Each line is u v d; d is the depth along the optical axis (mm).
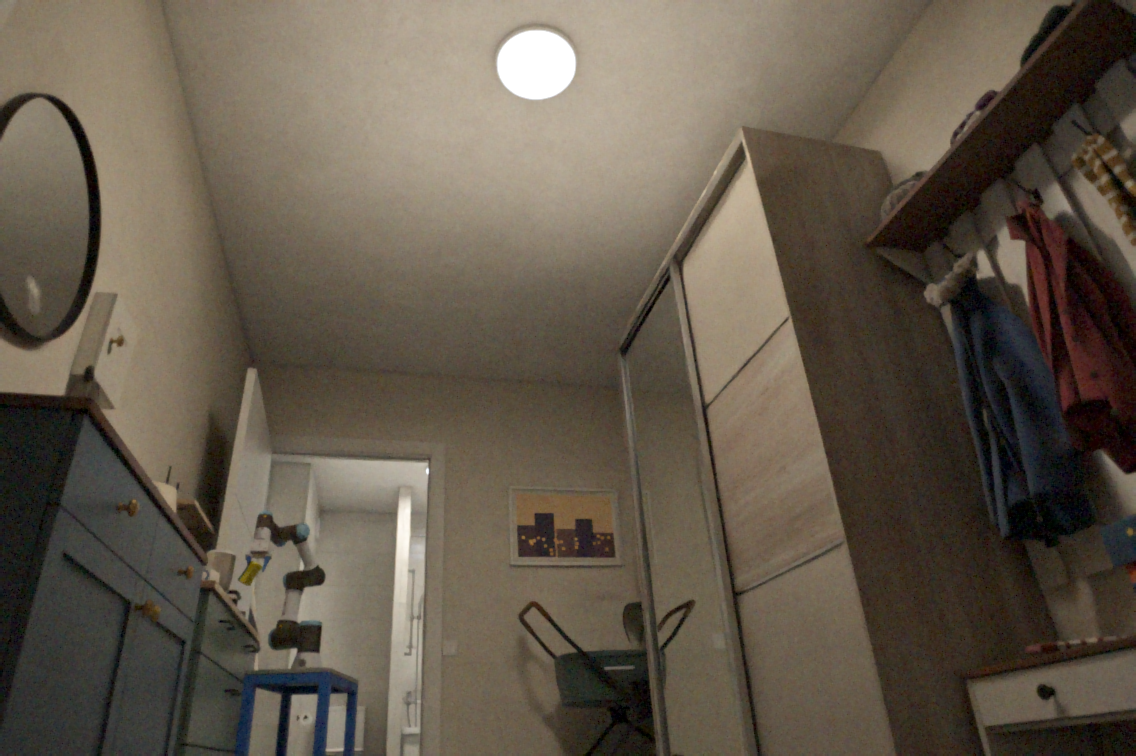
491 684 3885
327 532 6494
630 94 2837
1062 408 1692
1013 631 1849
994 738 1647
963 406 2205
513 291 3971
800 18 2569
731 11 2533
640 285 3991
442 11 2471
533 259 3732
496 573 4194
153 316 2557
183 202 2805
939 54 2471
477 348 4481
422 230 3481
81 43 1804
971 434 2155
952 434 2136
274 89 2707
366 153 3025
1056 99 1885
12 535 997
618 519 4529
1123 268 1770
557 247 3658
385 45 2575
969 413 1973
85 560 1139
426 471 5780
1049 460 1770
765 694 2307
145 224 2403
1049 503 1788
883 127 2759
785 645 2217
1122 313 1711
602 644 4140
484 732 3757
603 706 3714
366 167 3096
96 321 1993
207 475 3501
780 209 2446
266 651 4832
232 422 3992
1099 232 1841
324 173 3110
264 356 4414
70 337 1895
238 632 2395
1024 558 1975
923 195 2207
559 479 4590
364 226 3429
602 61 2693
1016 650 1822
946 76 2433
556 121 2938
